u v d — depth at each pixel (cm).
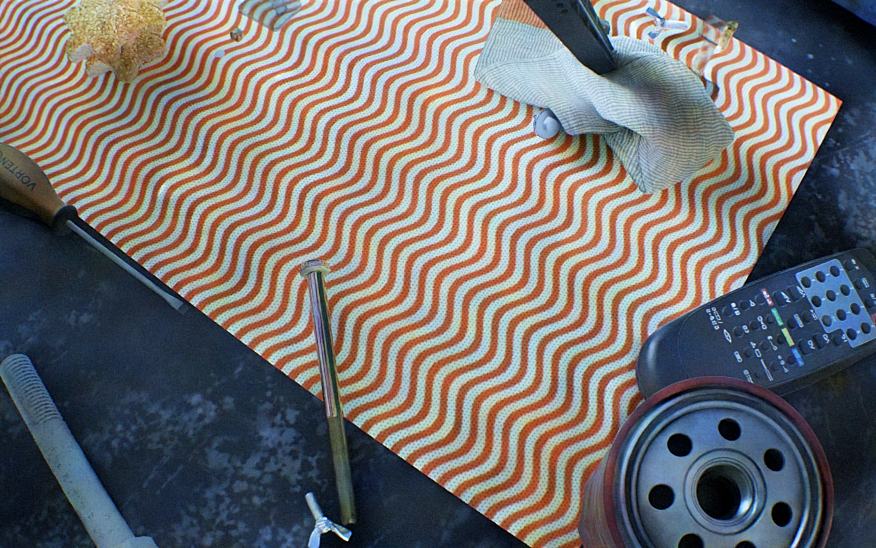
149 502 41.7
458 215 48.6
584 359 44.9
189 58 53.8
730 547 32.4
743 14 55.9
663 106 47.5
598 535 36.0
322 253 47.6
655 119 47.1
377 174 49.8
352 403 43.9
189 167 50.1
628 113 47.3
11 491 41.7
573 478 42.1
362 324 45.8
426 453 42.7
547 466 42.4
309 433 43.4
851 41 55.2
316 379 44.4
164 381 44.5
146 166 50.2
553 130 50.0
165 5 53.9
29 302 46.5
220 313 46.0
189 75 53.2
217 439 43.2
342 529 41.0
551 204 48.9
